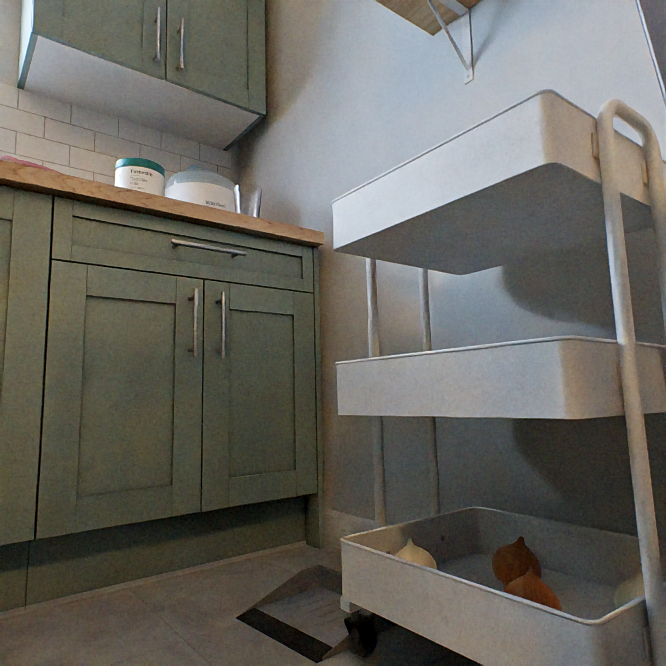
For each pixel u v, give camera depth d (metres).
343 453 1.454
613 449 0.877
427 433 0.988
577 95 0.970
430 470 0.976
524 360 0.572
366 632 0.820
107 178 1.775
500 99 1.107
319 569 1.135
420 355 0.696
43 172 1.085
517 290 1.043
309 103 1.714
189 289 1.281
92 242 1.163
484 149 0.634
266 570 1.256
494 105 1.118
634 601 0.547
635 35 0.895
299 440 1.423
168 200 1.245
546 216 0.737
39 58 1.505
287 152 1.809
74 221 1.145
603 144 0.615
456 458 1.138
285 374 1.431
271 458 1.372
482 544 1.004
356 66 1.521
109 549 1.158
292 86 1.810
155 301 1.225
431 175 0.702
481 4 1.165
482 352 0.617
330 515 1.461
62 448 1.069
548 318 0.986
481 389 0.615
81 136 1.740
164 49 1.614
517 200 0.673
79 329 1.116
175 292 1.258
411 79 1.331
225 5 1.783
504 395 0.590
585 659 0.502
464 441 1.123
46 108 1.685
